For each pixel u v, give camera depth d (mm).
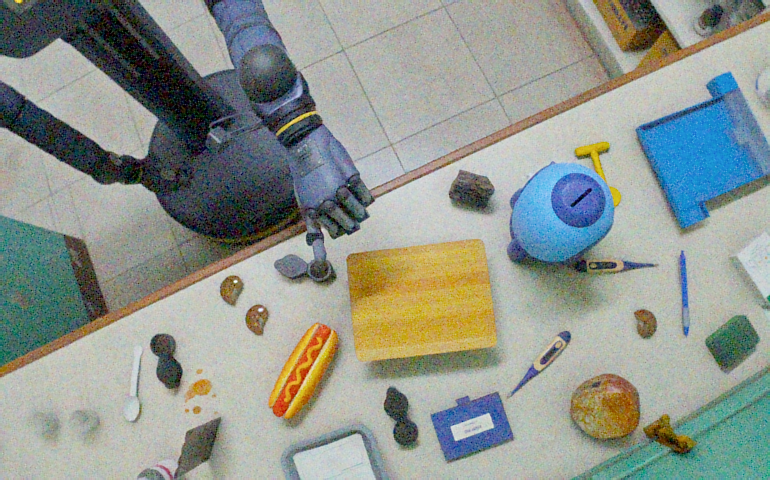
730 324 748
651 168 821
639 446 741
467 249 757
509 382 781
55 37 683
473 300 744
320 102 1842
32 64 1962
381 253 764
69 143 971
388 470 770
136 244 1799
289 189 1521
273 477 779
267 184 1527
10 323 1250
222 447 791
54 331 1421
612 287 794
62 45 1965
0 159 1899
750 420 635
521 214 677
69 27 686
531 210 654
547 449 760
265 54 598
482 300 744
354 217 645
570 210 615
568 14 1844
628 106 841
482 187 787
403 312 748
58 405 818
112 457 798
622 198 816
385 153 1794
